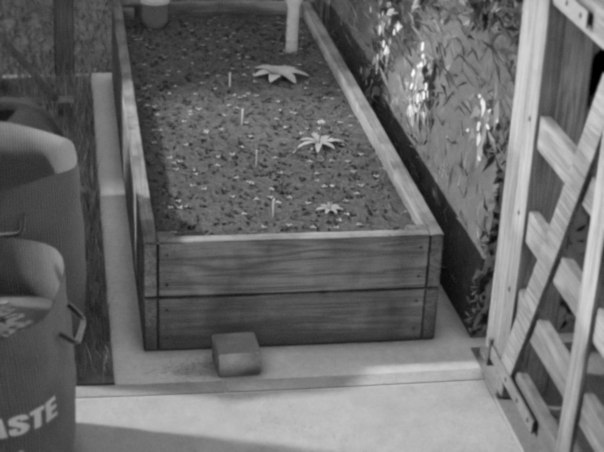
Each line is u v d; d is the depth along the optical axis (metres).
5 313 2.957
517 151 3.155
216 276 3.439
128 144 4.020
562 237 2.801
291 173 3.895
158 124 4.201
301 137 4.152
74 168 3.332
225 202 3.709
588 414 2.706
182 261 3.407
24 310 2.973
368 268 3.497
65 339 2.776
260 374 3.428
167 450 3.110
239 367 3.401
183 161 3.949
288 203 3.724
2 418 2.679
